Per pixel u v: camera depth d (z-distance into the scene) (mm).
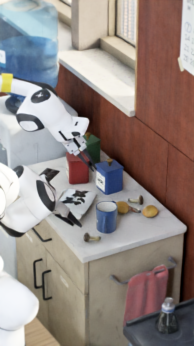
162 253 2898
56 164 3284
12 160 3344
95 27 3642
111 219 2809
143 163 3136
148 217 2935
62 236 2840
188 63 2673
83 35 3631
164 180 3013
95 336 2924
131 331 2315
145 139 3077
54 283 3065
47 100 2602
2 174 2172
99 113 3396
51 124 2650
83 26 3610
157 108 2940
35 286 3172
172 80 2799
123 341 3007
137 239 2810
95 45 3684
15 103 3469
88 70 3455
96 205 2829
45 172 3209
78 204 2922
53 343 2581
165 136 2933
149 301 2864
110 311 2903
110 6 3626
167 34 2758
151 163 3076
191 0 2571
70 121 2672
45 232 3025
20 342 2324
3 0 4348
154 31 2833
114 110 3261
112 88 3285
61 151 3442
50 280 3099
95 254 2734
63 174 3211
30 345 2571
